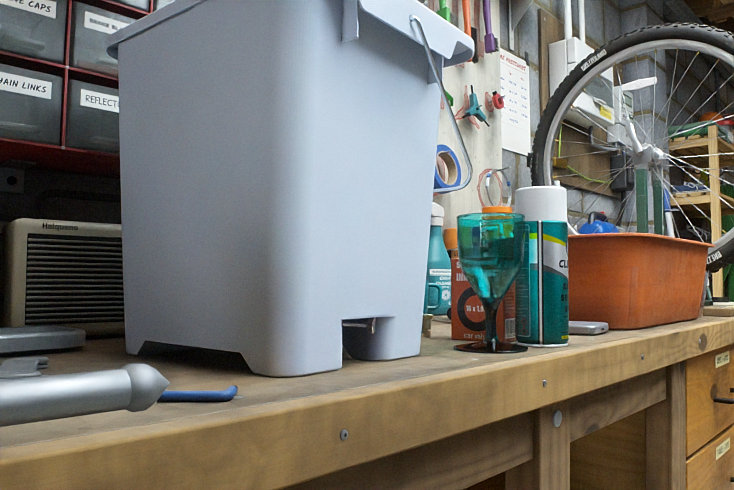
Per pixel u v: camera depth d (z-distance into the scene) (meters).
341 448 0.380
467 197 1.497
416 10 0.539
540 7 1.907
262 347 0.466
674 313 1.024
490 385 0.506
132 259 0.587
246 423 0.329
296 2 0.459
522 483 0.629
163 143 0.554
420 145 0.589
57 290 0.695
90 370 0.484
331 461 0.373
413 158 0.580
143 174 0.575
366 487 0.444
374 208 0.532
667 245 0.964
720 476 1.125
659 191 1.473
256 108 0.473
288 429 0.350
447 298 1.301
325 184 0.480
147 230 0.570
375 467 0.451
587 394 0.723
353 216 0.509
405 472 0.476
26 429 0.290
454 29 0.595
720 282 2.325
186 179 0.531
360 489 0.439
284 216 0.459
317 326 0.476
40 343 0.574
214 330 0.504
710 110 3.397
